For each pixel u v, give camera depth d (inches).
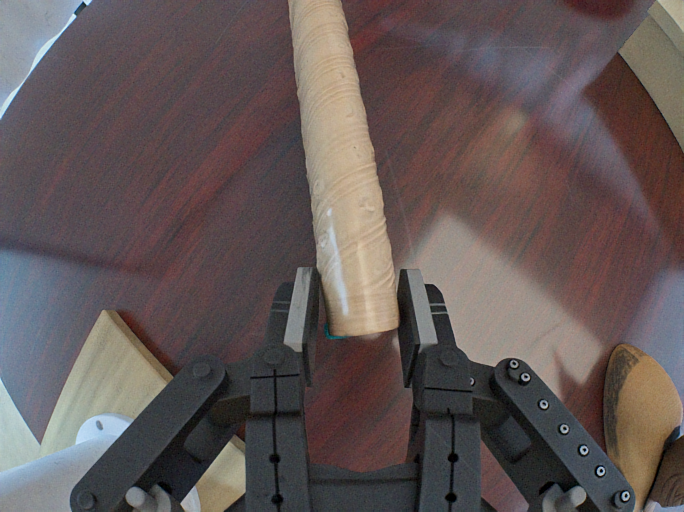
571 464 2.22
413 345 3.75
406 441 8.29
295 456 2.38
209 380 3.18
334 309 4.18
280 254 9.29
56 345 9.57
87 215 10.12
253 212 9.52
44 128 11.16
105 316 8.83
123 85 10.84
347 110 4.33
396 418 8.41
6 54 9.98
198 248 9.52
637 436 6.02
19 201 10.73
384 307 4.00
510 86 9.45
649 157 8.68
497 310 8.58
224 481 7.87
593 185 8.77
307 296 4.32
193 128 10.13
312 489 2.34
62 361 9.46
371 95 9.75
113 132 10.51
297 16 4.87
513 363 3.21
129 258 9.70
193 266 9.46
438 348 3.55
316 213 4.51
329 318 4.39
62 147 10.78
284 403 3.01
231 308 9.20
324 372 8.75
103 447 6.89
